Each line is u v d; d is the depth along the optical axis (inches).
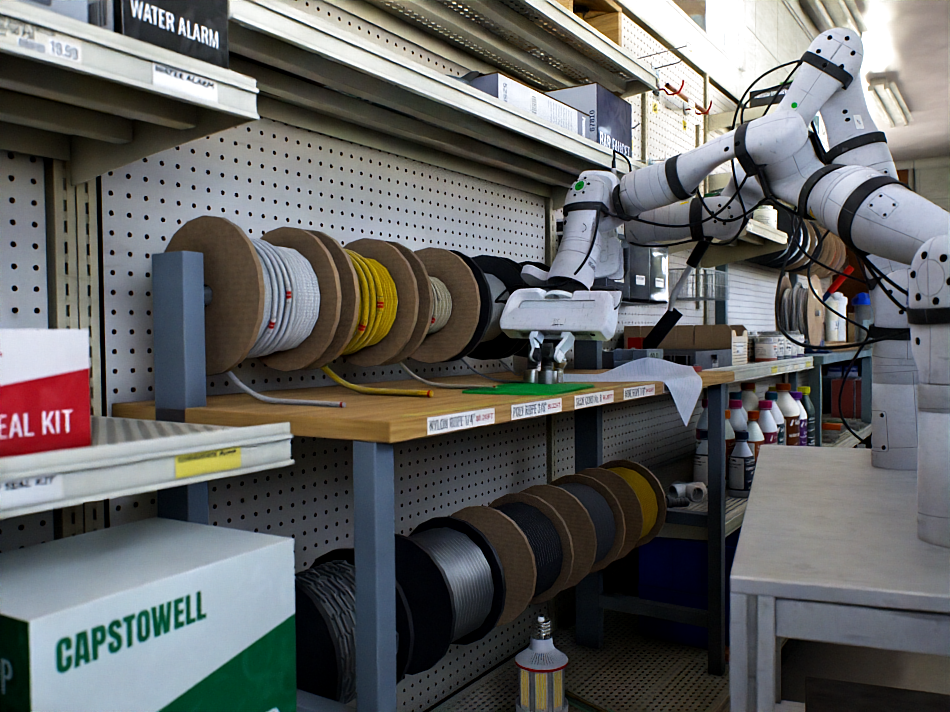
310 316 42.61
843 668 85.46
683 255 112.07
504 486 73.41
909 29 188.91
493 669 73.71
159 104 32.42
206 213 46.19
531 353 51.66
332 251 44.40
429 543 46.99
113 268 41.47
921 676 83.29
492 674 70.58
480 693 69.63
